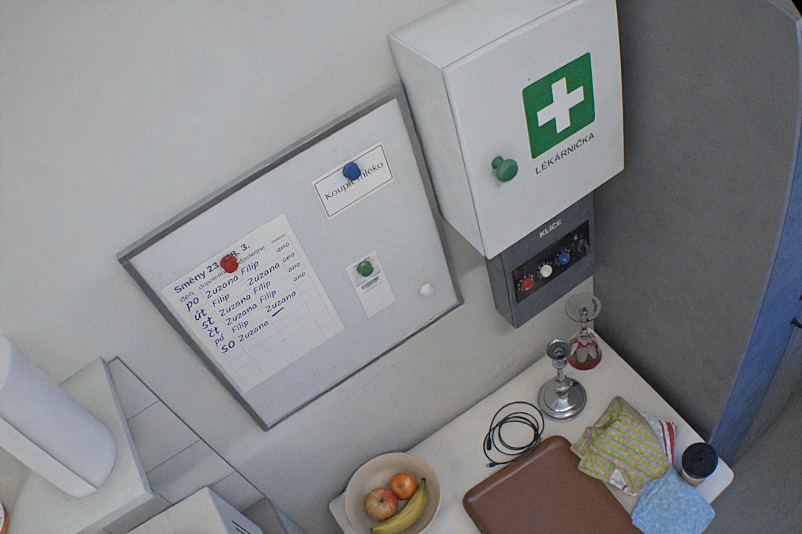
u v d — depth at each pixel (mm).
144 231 861
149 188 827
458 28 827
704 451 1217
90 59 682
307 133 900
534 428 1483
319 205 975
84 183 773
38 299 831
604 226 1336
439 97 833
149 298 913
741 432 1611
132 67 717
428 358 1378
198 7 713
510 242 1036
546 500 1368
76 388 915
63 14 630
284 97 848
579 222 1227
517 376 1588
